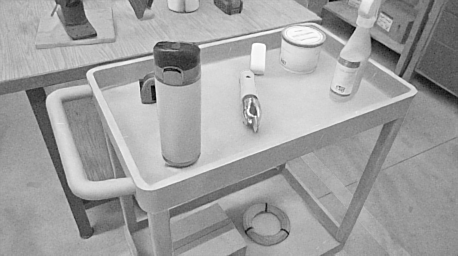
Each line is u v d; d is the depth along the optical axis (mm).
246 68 1026
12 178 1666
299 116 876
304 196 1480
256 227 1379
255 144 793
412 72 2387
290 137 733
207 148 775
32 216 1522
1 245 1416
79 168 644
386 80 954
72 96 824
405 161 1897
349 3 2986
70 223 1507
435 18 2144
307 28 1030
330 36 1089
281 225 1392
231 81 973
